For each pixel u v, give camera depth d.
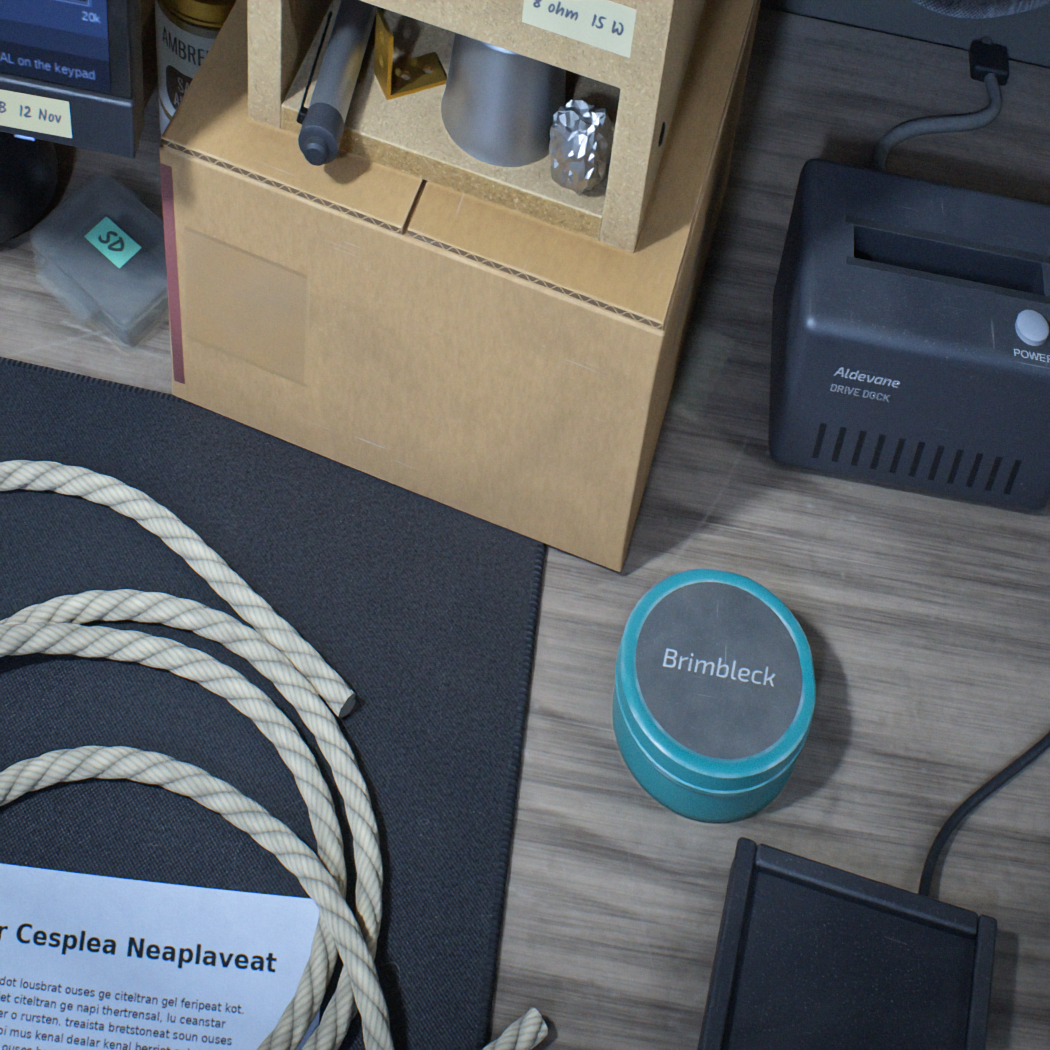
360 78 0.600
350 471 0.648
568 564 0.639
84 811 0.555
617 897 0.564
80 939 0.529
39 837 0.547
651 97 0.542
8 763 0.561
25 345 0.668
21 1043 0.506
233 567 0.617
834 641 0.632
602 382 0.585
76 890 0.538
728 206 0.755
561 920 0.557
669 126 0.612
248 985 0.528
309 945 0.538
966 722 0.618
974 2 0.721
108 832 0.552
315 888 0.533
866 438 0.656
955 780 0.603
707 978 0.551
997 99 0.806
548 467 0.616
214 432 0.651
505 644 0.612
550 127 0.584
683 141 0.613
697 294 0.724
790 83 0.806
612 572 0.639
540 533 0.636
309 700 0.580
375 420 0.630
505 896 0.560
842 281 0.641
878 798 0.596
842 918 0.555
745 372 0.702
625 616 0.629
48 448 0.637
